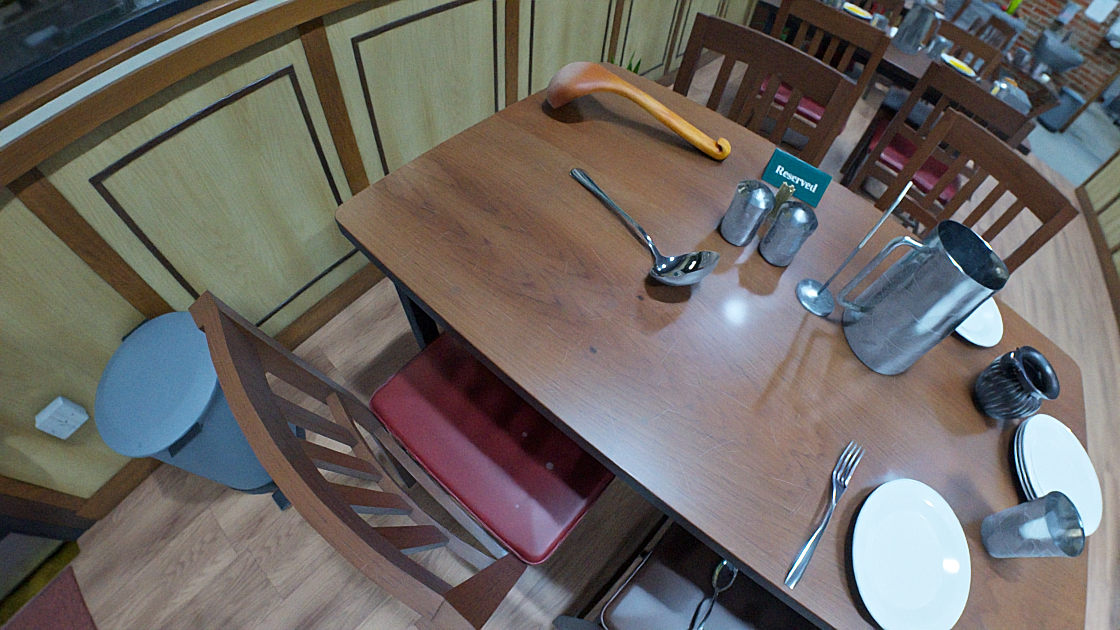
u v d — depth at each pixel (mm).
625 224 604
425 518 490
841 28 1118
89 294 644
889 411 462
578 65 697
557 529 636
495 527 635
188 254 807
